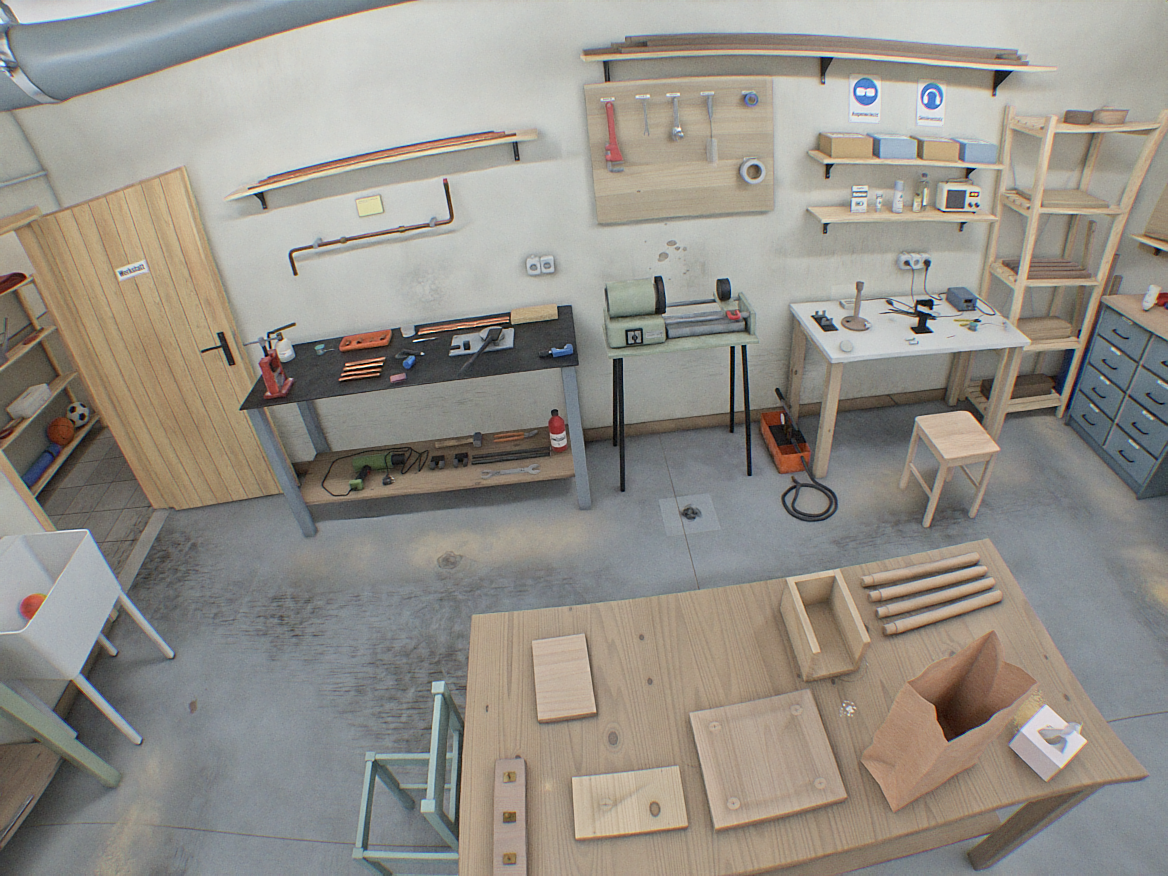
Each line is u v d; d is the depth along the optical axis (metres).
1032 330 3.150
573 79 2.606
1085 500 2.820
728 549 2.965
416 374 2.839
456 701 2.445
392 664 2.616
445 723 1.552
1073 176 2.836
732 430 3.676
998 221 2.969
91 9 1.039
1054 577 2.475
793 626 1.527
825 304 3.264
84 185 2.624
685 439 3.686
